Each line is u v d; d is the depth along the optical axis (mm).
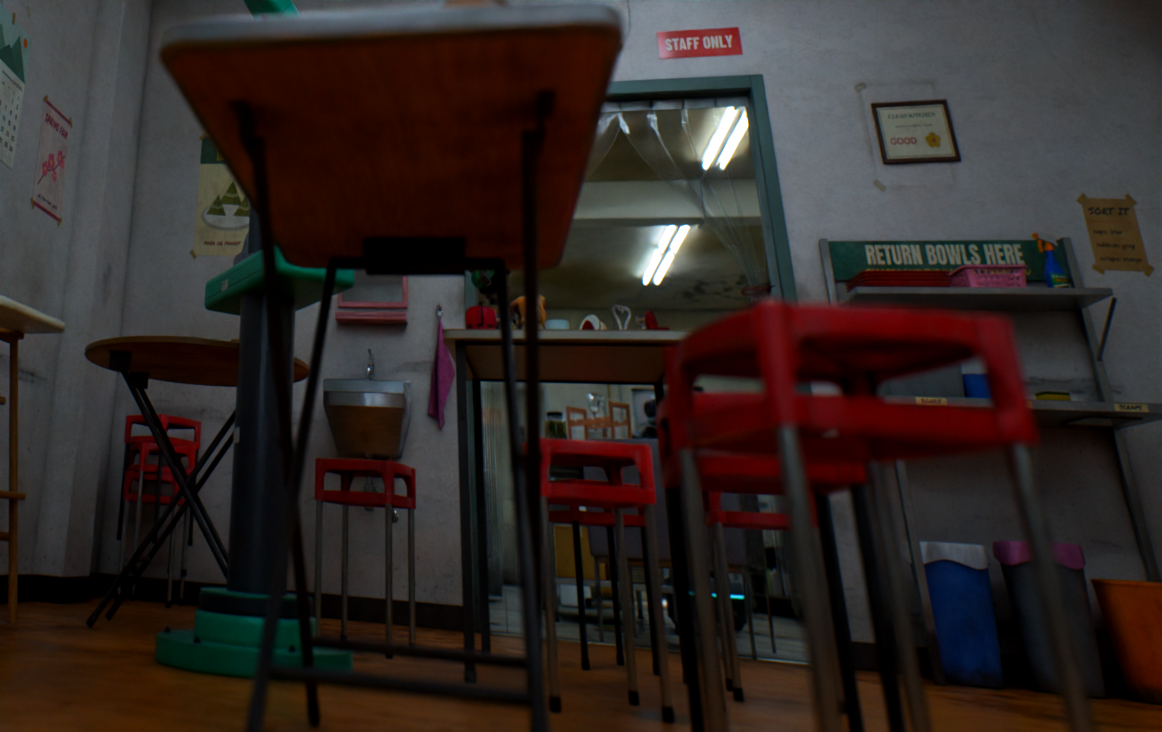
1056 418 3746
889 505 1183
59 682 1913
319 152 1495
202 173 5359
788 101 4687
